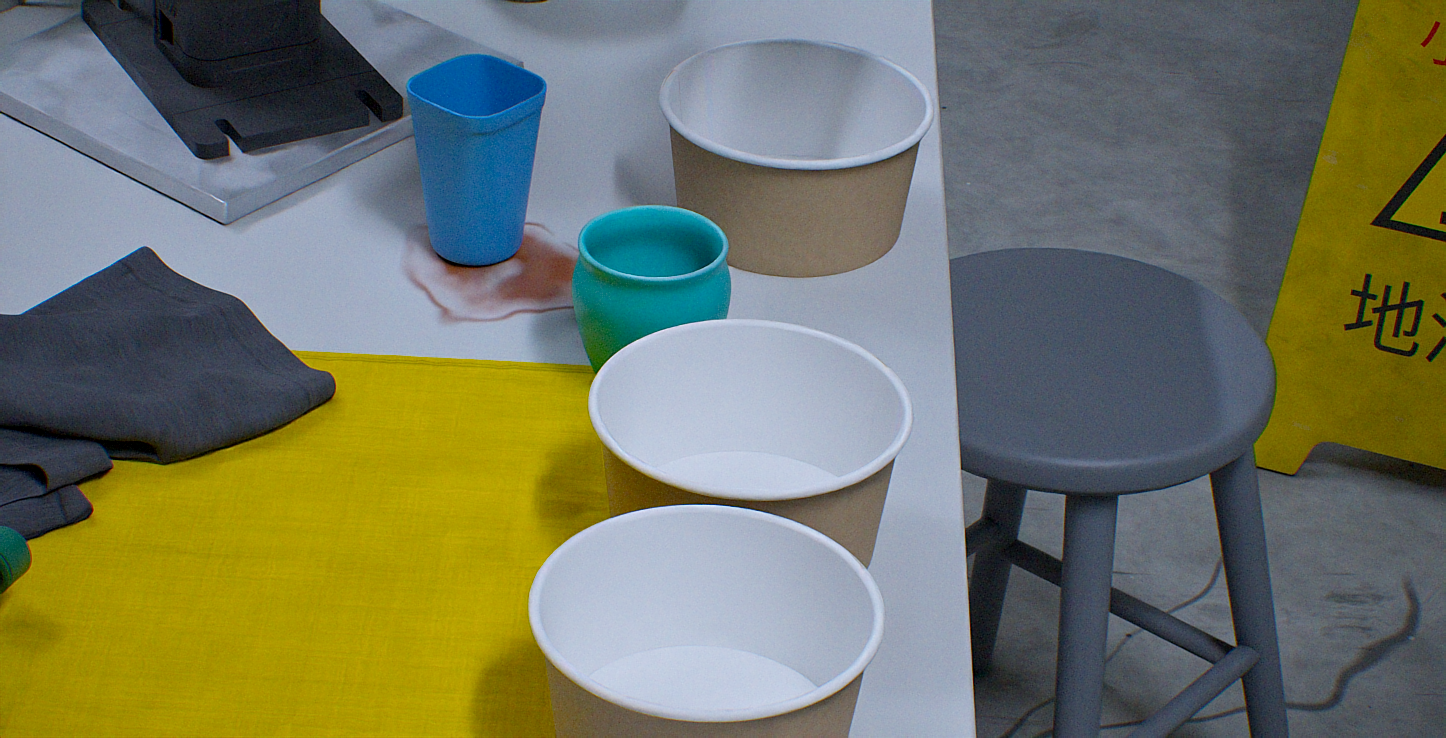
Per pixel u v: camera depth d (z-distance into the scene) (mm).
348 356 1637
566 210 1778
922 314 1699
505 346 1653
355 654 1424
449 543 1501
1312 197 2842
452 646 1433
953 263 2325
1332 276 2853
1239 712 2612
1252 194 3373
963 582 1494
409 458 1560
